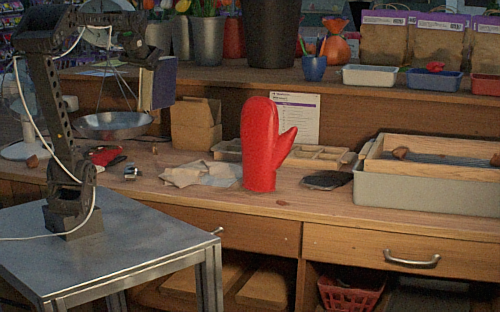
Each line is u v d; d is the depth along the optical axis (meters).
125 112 1.879
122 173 1.620
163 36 2.085
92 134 1.683
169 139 1.952
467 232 1.237
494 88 1.611
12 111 5.872
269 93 1.803
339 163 1.649
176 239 1.192
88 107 2.050
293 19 1.998
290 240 1.398
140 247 1.154
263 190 1.474
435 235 1.266
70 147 1.150
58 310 0.985
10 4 6.200
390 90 1.683
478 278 1.272
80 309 1.767
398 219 1.304
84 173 1.178
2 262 1.071
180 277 1.775
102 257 1.107
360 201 1.380
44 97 1.063
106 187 1.520
